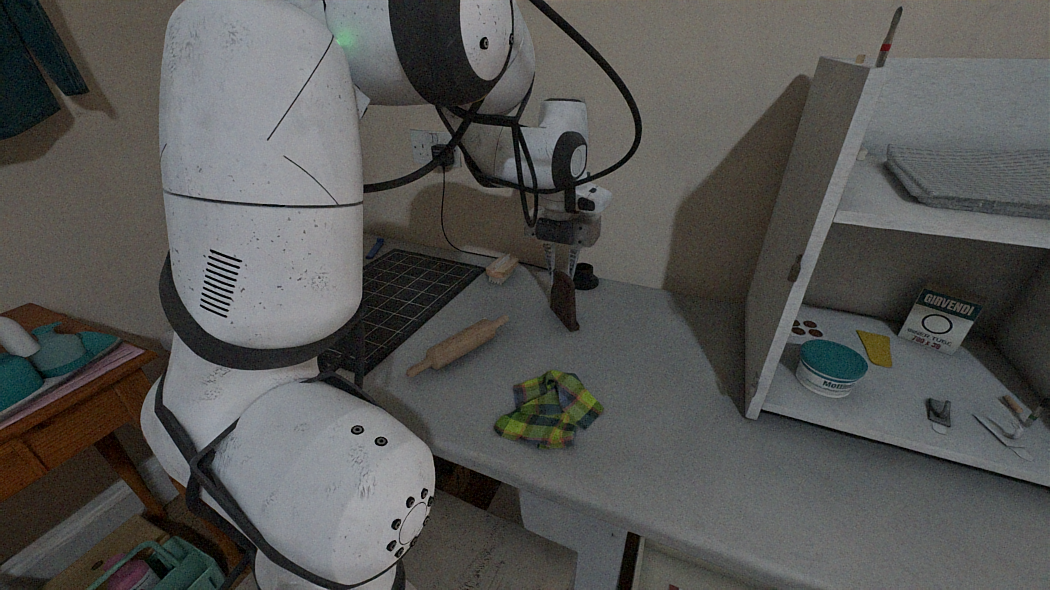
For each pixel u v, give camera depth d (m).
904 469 0.579
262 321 0.246
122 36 1.039
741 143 0.830
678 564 1.146
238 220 0.228
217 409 0.290
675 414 0.668
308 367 0.347
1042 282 0.667
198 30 0.209
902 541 0.497
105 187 1.065
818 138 0.568
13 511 1.025
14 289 0.954
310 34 0.230
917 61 0.634
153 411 0.314
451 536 0.603
